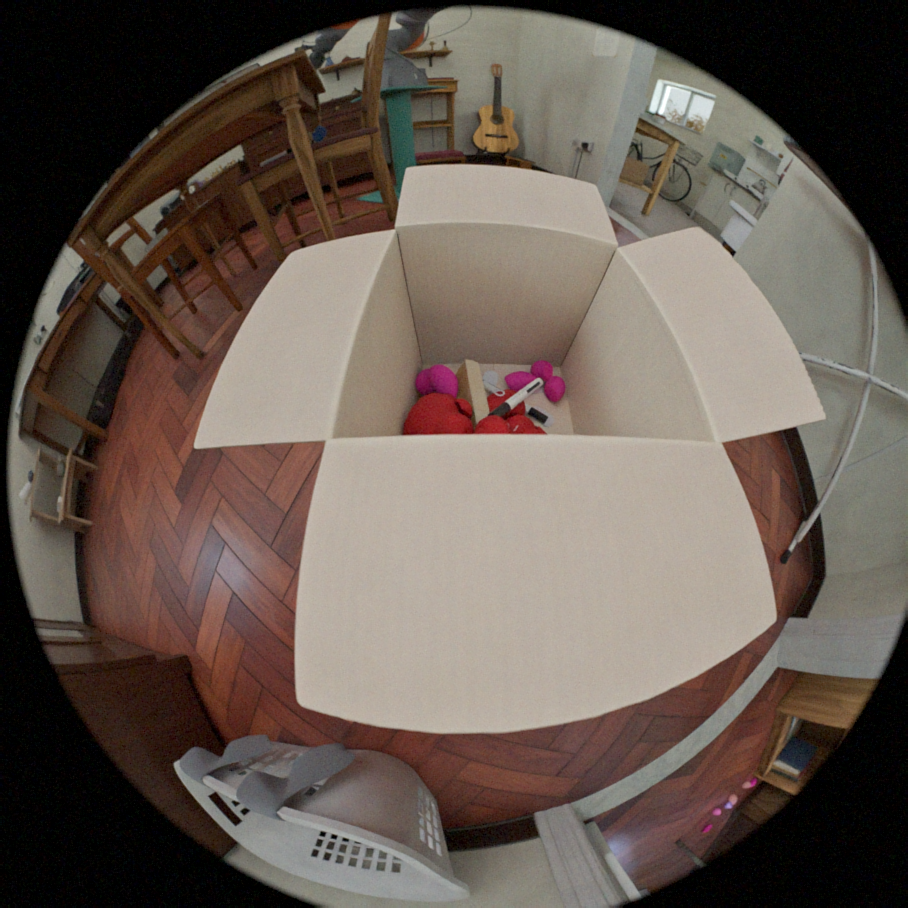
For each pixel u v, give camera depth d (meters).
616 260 0.248
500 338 0.443
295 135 0.145
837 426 0.249
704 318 0.167
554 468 0.136
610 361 0.321
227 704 0.277
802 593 0.343
